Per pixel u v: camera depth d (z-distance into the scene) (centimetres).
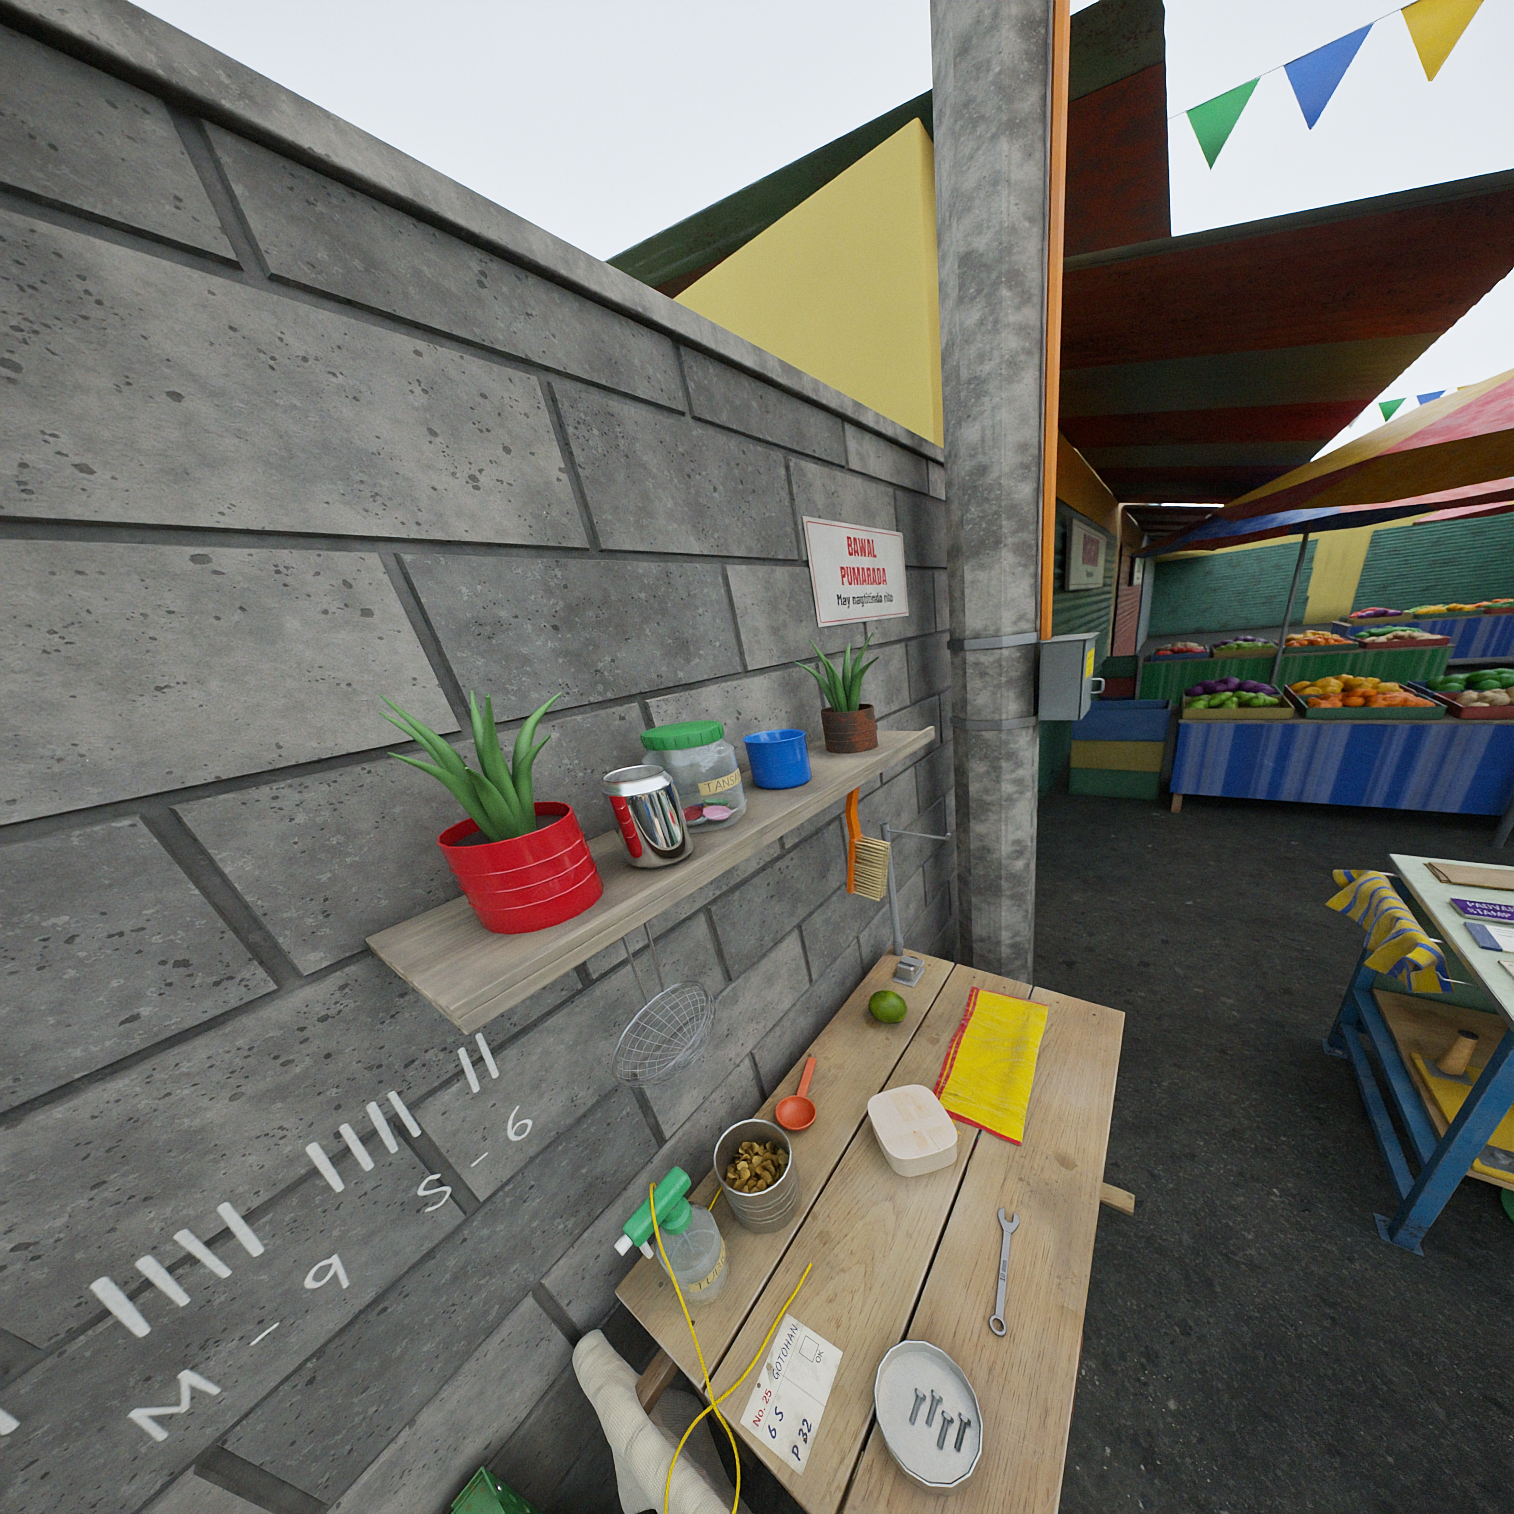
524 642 48.5
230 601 33.2
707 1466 60.5
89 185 27.4
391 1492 47.7
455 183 39.3
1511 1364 83.7
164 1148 33.6
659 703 62.4
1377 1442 78.0
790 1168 66.3
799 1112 82.9
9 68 25.3
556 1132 57.7
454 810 45.3
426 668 42.4
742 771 76.3
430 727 43.1
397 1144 44.7
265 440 33.6
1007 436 93.1
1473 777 223.2
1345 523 445.5
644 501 57.3
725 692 71.4
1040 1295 57.7
